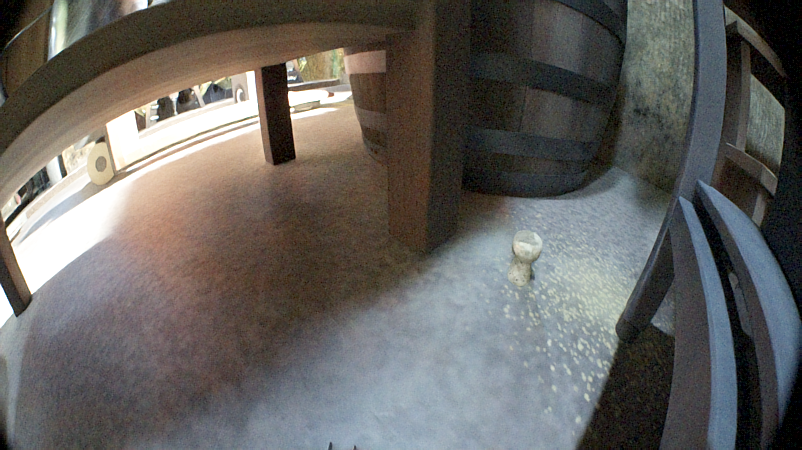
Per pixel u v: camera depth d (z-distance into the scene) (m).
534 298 0.229
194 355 0.177
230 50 0.158
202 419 0.135
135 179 0.642
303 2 0.119
